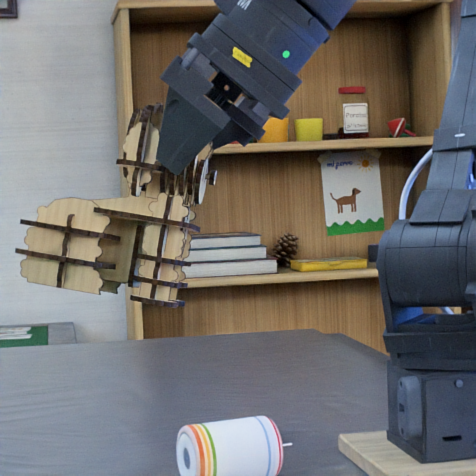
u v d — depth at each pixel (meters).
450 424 0.956
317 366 1.541
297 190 3.108
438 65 2.892
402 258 0.953
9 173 3.032
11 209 3.036
